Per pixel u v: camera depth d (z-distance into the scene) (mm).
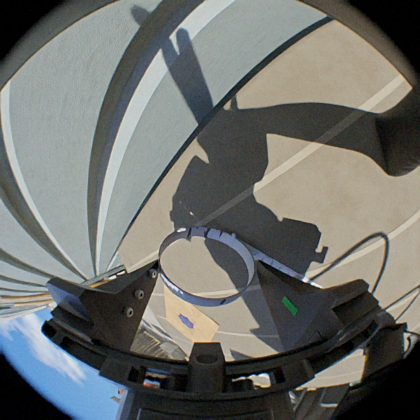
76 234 261
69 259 377
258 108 108
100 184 202
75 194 162
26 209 119
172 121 158
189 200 184
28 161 72
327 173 88
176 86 114
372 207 68
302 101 84
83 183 157
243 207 141
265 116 107
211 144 146
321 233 100
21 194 94
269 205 125
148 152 188
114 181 201
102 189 212
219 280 185
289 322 62
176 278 253
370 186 67
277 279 82
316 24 52
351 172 75
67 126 82
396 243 52
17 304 320
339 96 63
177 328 340
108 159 166
